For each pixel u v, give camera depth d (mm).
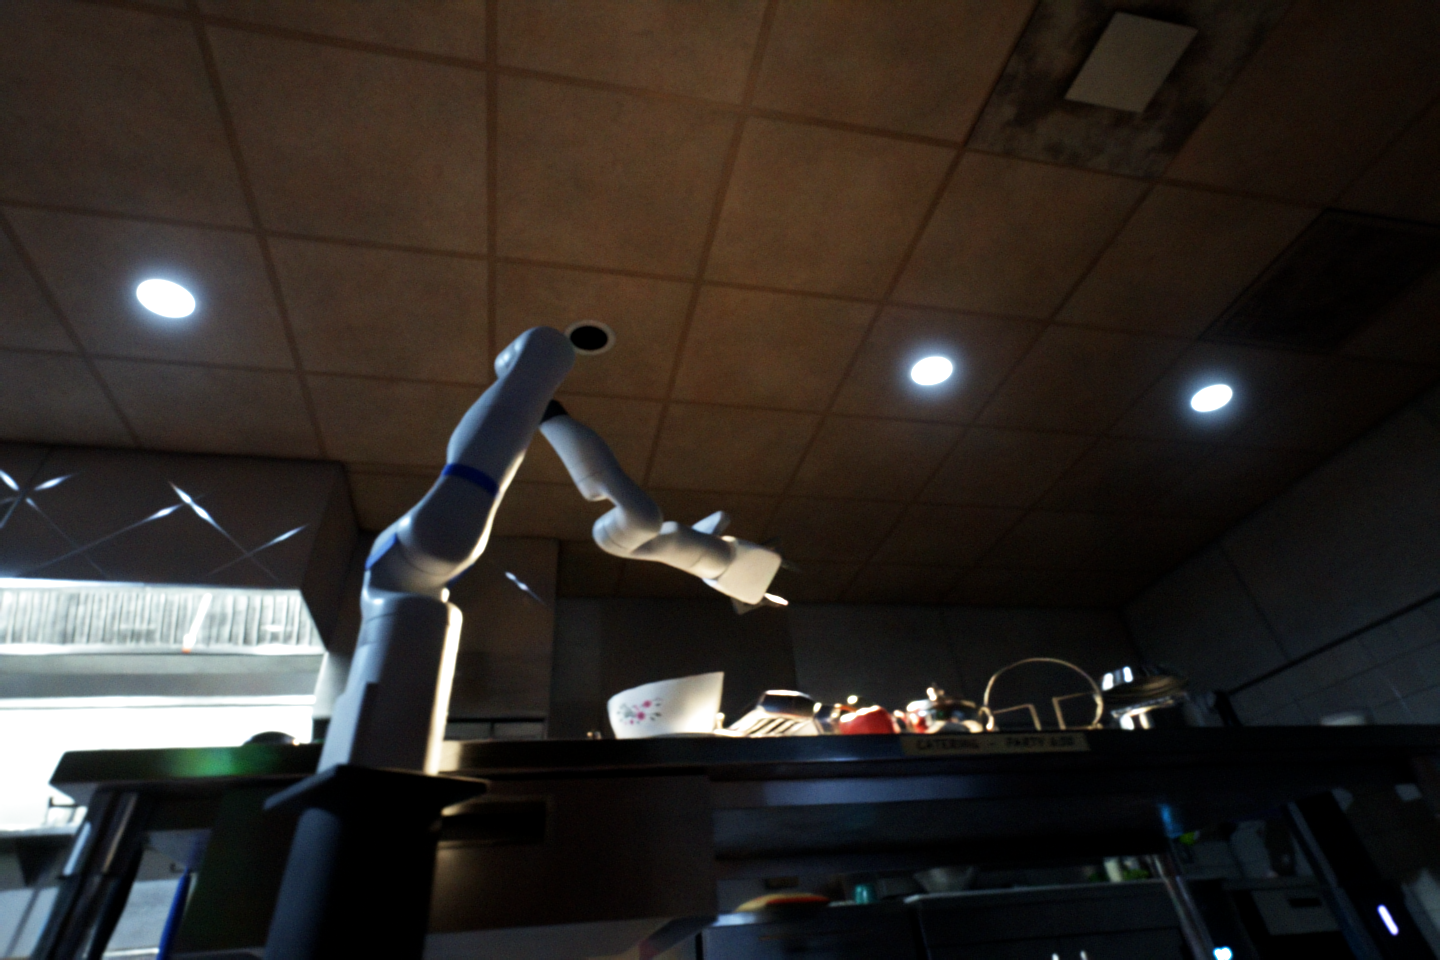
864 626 4431
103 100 1873
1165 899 2908
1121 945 2761
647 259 2393
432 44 1828
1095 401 3156
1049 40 1942
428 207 2181
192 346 2523
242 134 1967
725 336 2688
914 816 1270
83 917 742
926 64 1964
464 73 1889
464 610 3342
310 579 2783
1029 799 1236
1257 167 2300
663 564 3959
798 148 2127
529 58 1872
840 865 1491
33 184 2032
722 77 1949
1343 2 1928
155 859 3027
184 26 1756
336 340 2554
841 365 2857
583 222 2264
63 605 3182
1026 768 1063
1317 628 3652
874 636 4400
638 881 840
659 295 2513
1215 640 4190
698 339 2689
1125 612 4848
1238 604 4071
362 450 3025
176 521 2760
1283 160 2288
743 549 1259
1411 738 1169
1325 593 3629
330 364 2639
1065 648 4624
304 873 628
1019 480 3595
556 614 4079
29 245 2177
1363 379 3186
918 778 1035
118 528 2698
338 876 622
